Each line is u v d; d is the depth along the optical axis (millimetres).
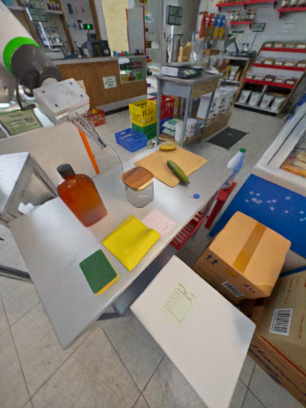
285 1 2502
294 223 623
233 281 621
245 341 487
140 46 2975
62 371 737
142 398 685
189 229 1020
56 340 812
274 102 3091
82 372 736
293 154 779
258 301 647
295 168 692
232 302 744
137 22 2749
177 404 675
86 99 394
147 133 2291
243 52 3076
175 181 596
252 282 530
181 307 546
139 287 780
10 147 979
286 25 2717
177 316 528
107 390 699
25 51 310
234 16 3022
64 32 3160
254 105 3377
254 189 660
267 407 672
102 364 754
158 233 413
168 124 2098
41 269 370
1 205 461
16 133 995
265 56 2972
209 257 660
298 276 547
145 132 2249
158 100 1807
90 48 2437
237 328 509
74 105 376
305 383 488
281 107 3000
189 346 478
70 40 3190
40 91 331
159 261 872
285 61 2825
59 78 376
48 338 817
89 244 416
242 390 704
